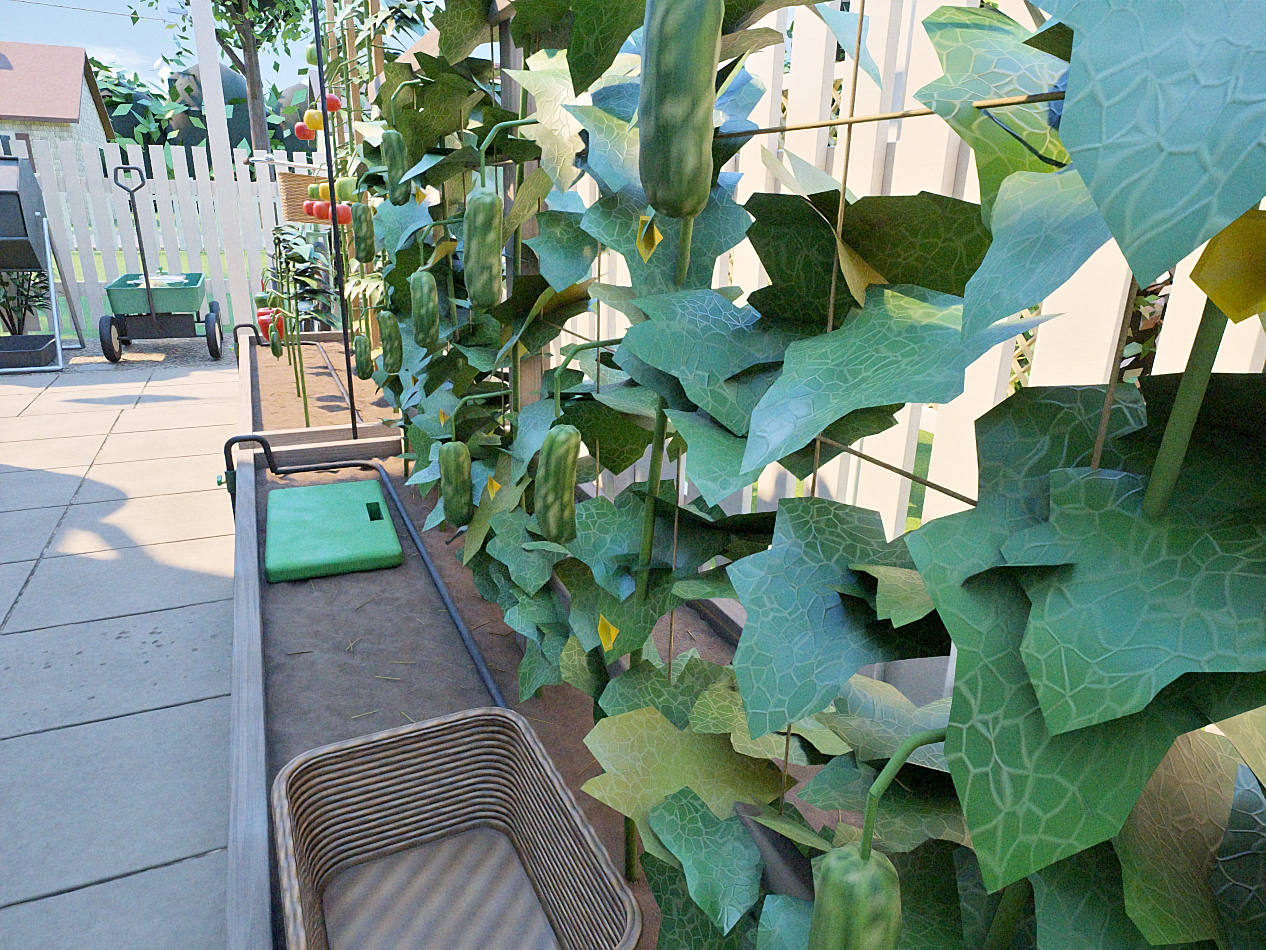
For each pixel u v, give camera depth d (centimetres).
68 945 97.8
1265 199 59.7
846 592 37.7
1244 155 17.6
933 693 97.4
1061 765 27.3
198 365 430.6
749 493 132.7
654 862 65.6
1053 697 26.8
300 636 117.6
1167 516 27.8
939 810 39.1
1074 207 27.4
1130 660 25.6
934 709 46.6
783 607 40.6
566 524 61.3
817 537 43.2
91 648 161.4
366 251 148.2
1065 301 75.5
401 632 118.9
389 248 125.5
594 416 73.0
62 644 162.6
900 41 205.7
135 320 427.5
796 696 37.4
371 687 106.3
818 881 32.6
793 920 46.6
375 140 151.1
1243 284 21.6
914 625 37.3
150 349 473.1
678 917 63.1
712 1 35.2
